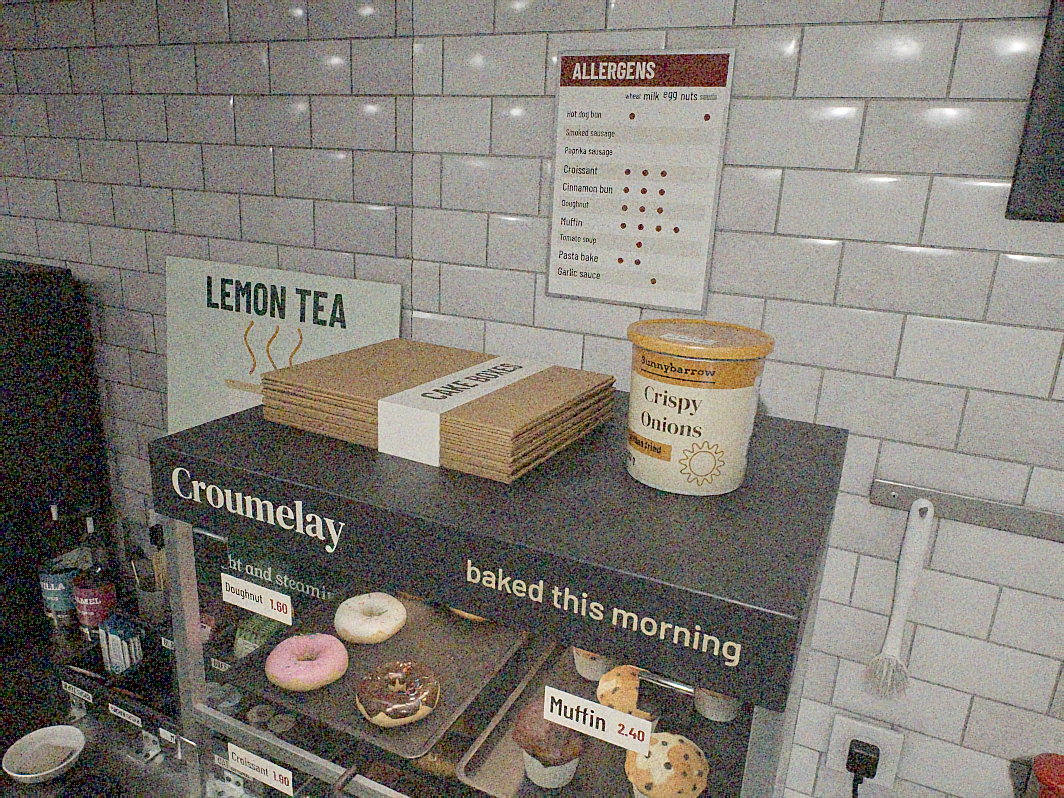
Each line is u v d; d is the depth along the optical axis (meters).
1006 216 0.803
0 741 1.167
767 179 0.895
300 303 1.238
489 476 0.684
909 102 0.818
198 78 1.231
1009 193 0.793
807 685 1.027
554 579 0.566
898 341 0.879
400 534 0.621
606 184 0.977
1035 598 0.881
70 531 1.462
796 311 0.917
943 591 0.921
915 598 0.938
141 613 1.320
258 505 0.685
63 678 1.236
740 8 0.866
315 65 1.127
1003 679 0.916
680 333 0.679
